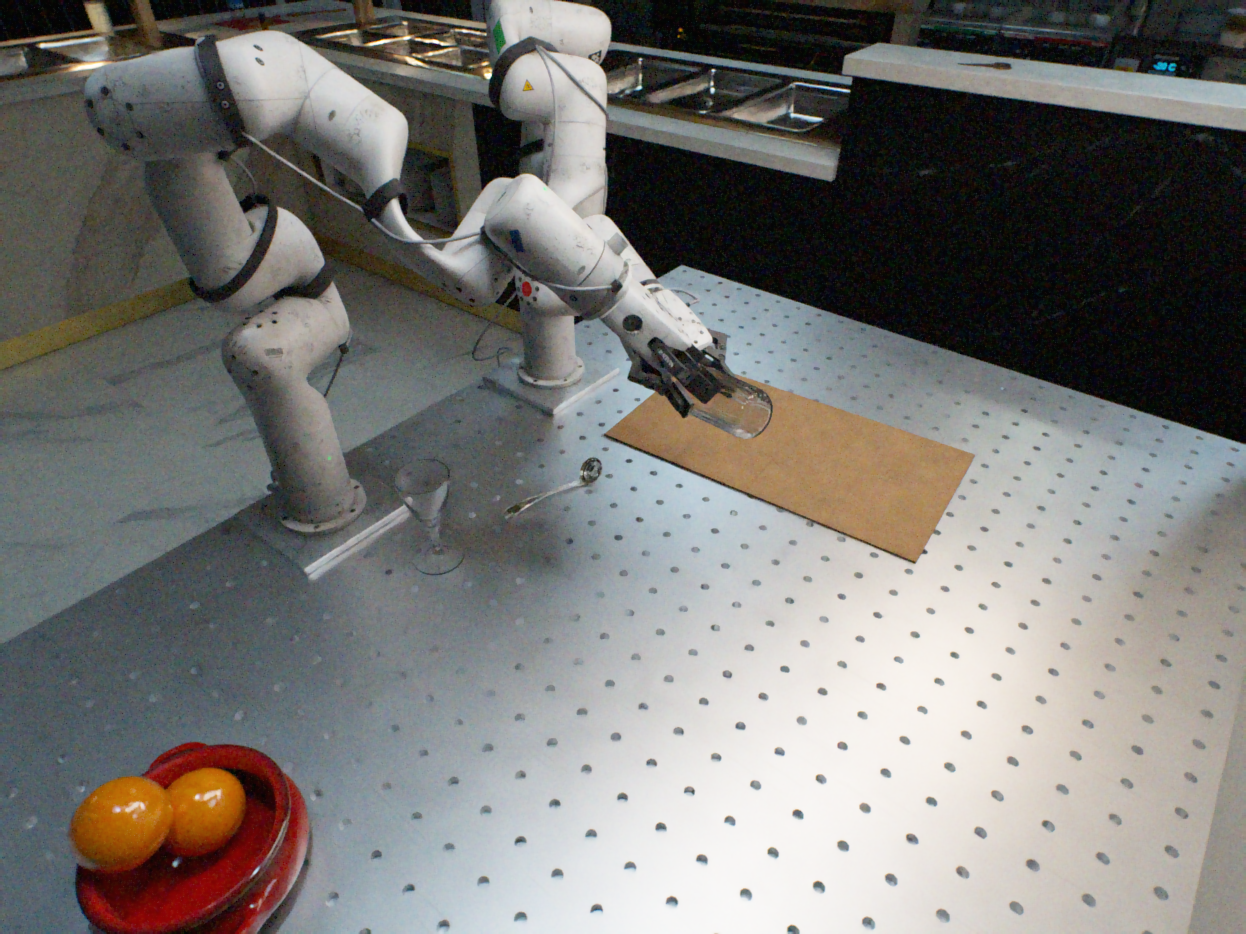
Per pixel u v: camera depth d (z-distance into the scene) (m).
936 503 1.164
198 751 0.767
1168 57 3.249
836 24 4.517
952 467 1.232
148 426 2.624
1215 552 1.087
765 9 4.711
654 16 4.625
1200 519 1.140
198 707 0.896
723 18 4.767
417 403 2.728
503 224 0.726
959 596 1.024
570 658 0.948
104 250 3.026
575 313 1.088
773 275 2.243
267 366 0.934
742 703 0.896
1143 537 1.111
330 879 0.745
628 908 0.723
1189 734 0.864
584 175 1.023
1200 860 0.757
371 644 0.966
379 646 0.963
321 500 1.086
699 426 1.323
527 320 1.343
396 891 0.736
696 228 2.328
